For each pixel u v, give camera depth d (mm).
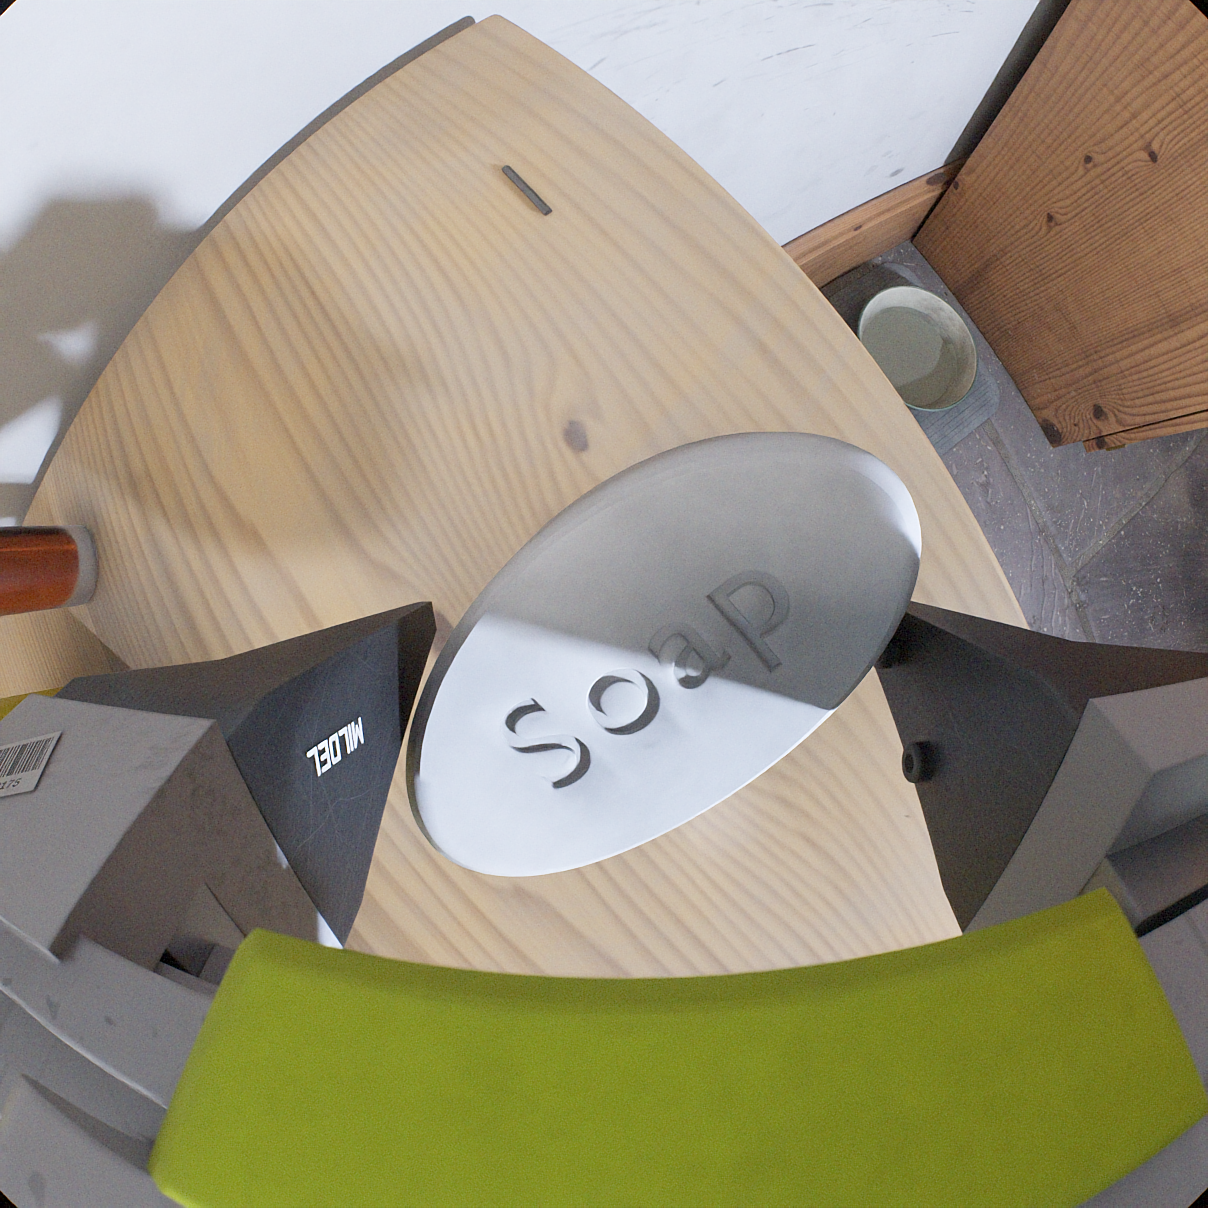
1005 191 413
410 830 156
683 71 217
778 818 139
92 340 158
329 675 66
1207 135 124
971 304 634
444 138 135
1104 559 656
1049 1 159
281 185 144
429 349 142
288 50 106
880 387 125
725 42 201
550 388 138
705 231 128
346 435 147
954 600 127
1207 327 262
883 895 136
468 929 157
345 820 66
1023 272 486
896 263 665
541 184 132
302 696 59
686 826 143
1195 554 613
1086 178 292
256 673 59
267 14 86
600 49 181
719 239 127
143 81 78
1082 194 313
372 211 140
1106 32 132
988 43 232
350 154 140
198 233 158
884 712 133
